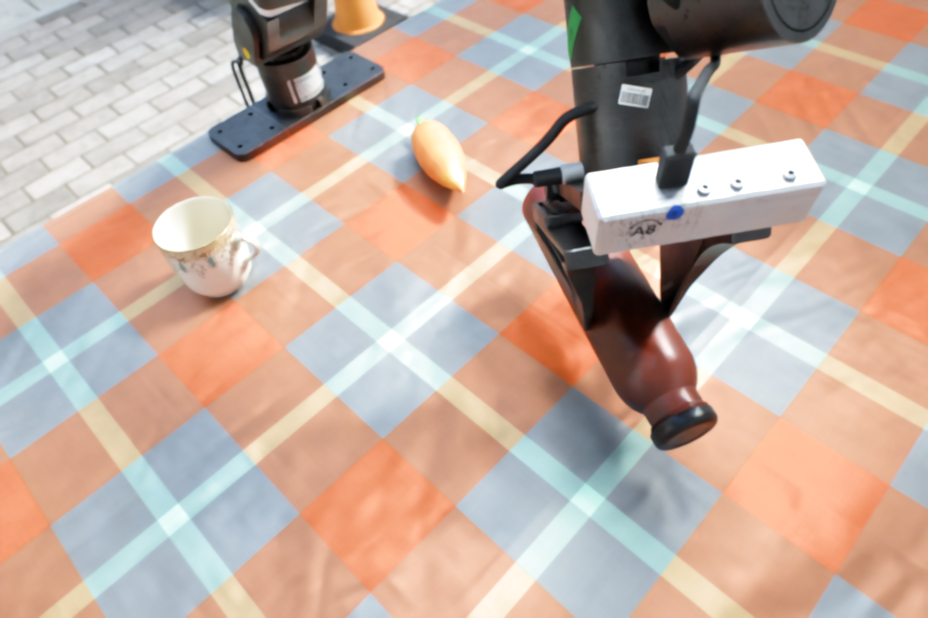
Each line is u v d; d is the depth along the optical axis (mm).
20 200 2078
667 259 404
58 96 2461
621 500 418
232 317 544
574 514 415
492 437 454
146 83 2466
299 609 393
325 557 411
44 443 482
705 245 346
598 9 304
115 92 2441
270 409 484
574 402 466
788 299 508
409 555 408
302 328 530
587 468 434
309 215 616
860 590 374
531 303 526
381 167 652
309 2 614
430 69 758
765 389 460
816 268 525
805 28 258
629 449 440
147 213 637
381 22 2484
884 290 505
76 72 2562
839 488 412
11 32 2825
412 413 472
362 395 485
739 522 404
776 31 249
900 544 388
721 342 488
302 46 672
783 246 542
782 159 261
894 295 502
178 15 2796
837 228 550
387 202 618
